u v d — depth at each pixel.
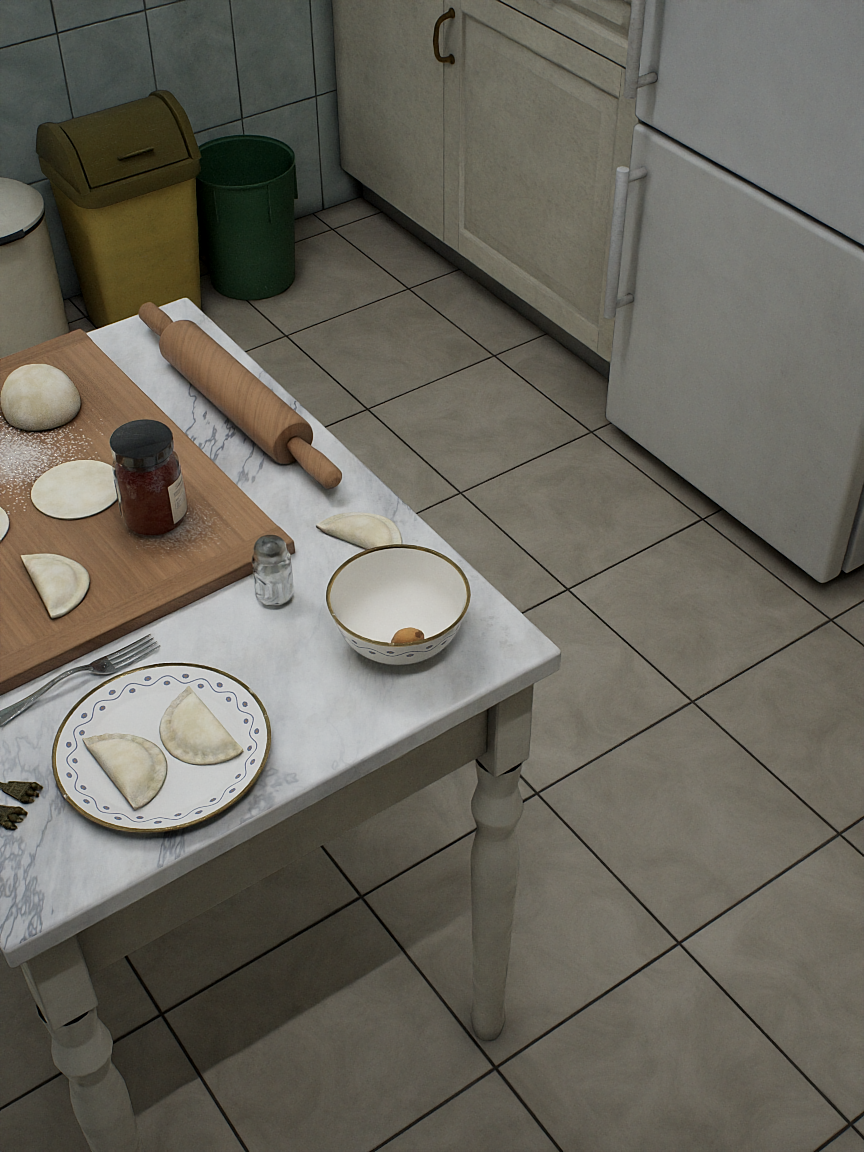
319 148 3.459
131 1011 1.978
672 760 2.295
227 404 1.649
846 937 2.057
